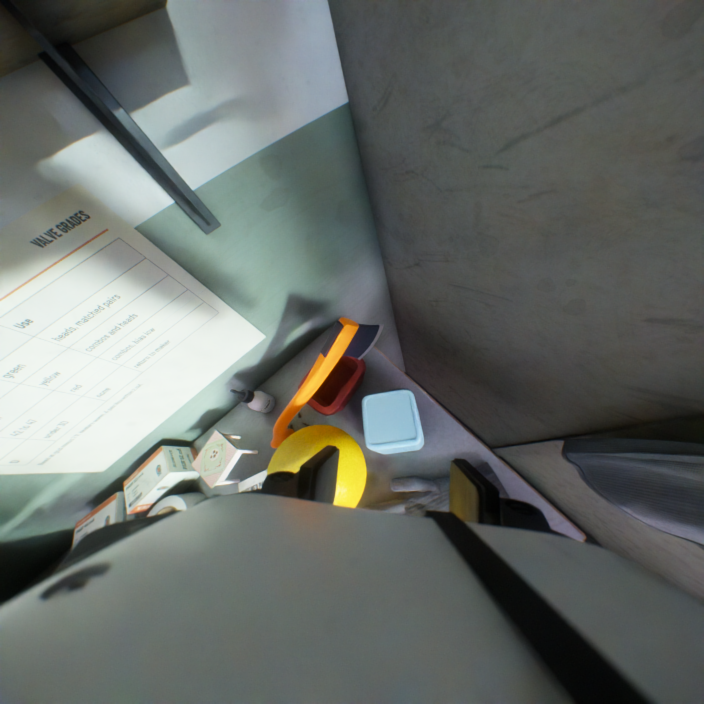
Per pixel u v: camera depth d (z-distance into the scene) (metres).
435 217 0.307
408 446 0.279
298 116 0.254
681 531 0.225
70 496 0.354
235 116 0.220
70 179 0.177
